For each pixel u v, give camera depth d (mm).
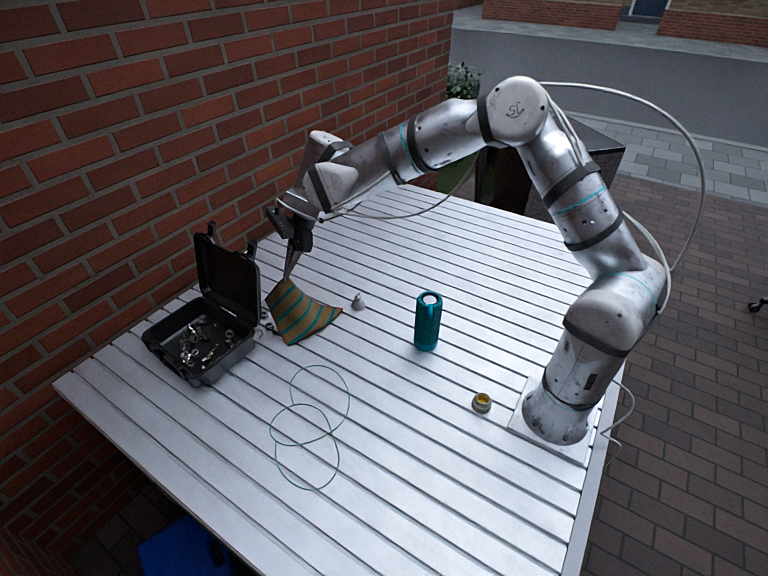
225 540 767
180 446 914
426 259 1452
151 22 1044
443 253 1480
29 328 1065
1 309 992
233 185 1484
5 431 1102
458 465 879
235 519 796
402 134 709
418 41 2188
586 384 765
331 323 1216
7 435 1110
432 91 2542
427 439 939
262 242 1542
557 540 774
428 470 871
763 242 2996
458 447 911
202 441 930
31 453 1189
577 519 794
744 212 3339
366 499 826
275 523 791
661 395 1975
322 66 1643
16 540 1176
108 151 1075
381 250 1496
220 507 814
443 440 924
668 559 1437
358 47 1788
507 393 1019
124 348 1140
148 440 925
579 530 778
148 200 1225
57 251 1057
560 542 771
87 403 1001
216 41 1219
